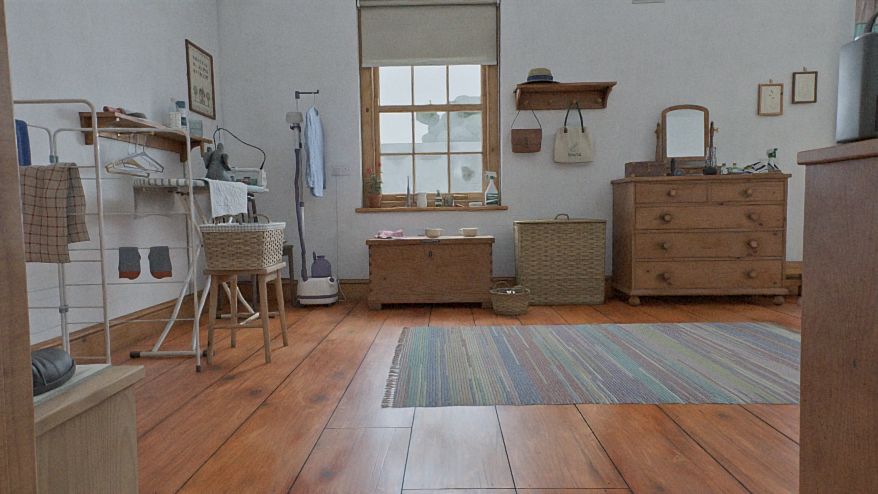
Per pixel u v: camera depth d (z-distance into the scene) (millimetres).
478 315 3753
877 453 780
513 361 2594
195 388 2301
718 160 4399
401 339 3077
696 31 4336
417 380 2327
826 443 880
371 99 4487
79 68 2740
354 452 1660
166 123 3551
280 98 4412
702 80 4360
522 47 4361
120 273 2489
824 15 4318
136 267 2483
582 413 1945
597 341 2959
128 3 3172
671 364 2515
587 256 4066
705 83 4361
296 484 1476
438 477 1498
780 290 3950
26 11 2419
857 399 813
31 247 1840
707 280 3964
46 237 1837
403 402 2069
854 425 820
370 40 4437
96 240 2836
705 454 1622
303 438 1770
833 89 4352
